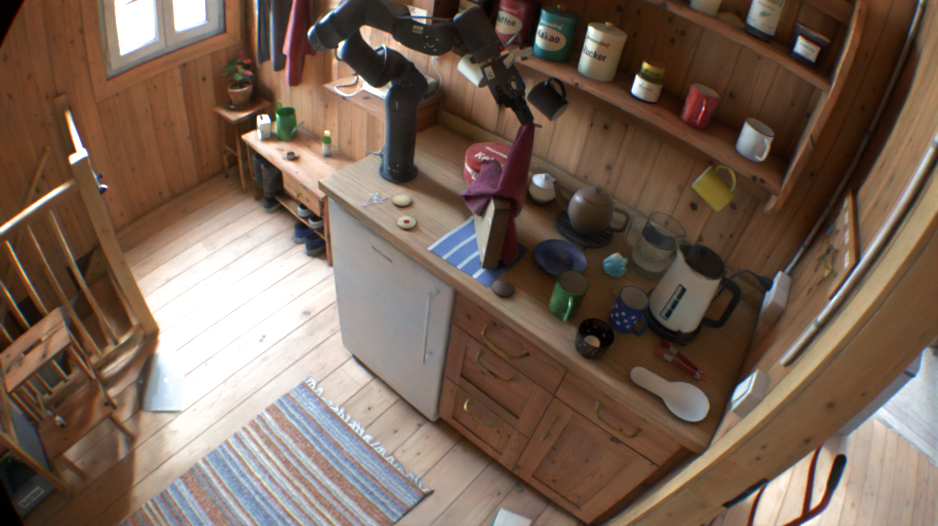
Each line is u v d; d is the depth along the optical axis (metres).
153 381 1.697
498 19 1.225
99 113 1.791
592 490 1.408
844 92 0.863
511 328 1.225
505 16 1.198
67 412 1.227
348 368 1.981
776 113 1.021
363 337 1.818
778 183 0.948
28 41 1.162
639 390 1.053
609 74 1.141
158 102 2.107
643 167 1.366
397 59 1.302
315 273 2.329
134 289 1.659
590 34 1.089
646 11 1.104
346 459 1.678
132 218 2.326
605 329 1.116
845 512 1.665
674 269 1.118
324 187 1.413
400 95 1.266
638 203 1.440
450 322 1.390
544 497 1.699
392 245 1.355
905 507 1.643
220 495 1.437
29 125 1.405
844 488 1.772
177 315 1.972
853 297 0.591
